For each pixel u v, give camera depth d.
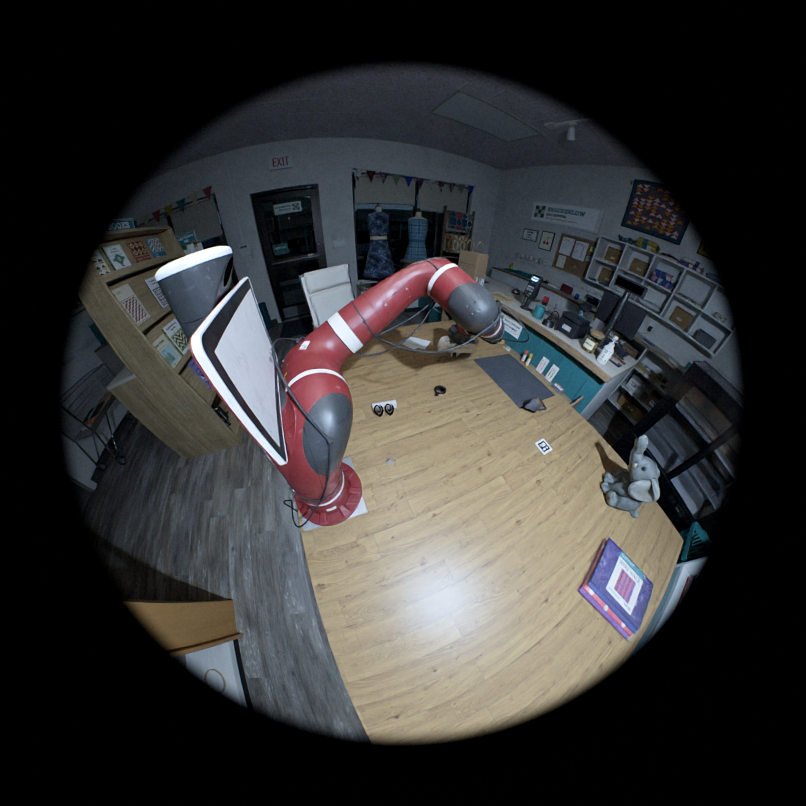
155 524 0.817
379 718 0.155
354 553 0.448
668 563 0.283
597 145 0.696
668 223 0.713
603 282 1.713
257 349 0.223
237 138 0.884
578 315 0.957
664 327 1.201
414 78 0.522
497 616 0.326
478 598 0.365
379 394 0.871
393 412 0.801
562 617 0.291
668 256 0.826
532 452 0.674
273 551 0.920
